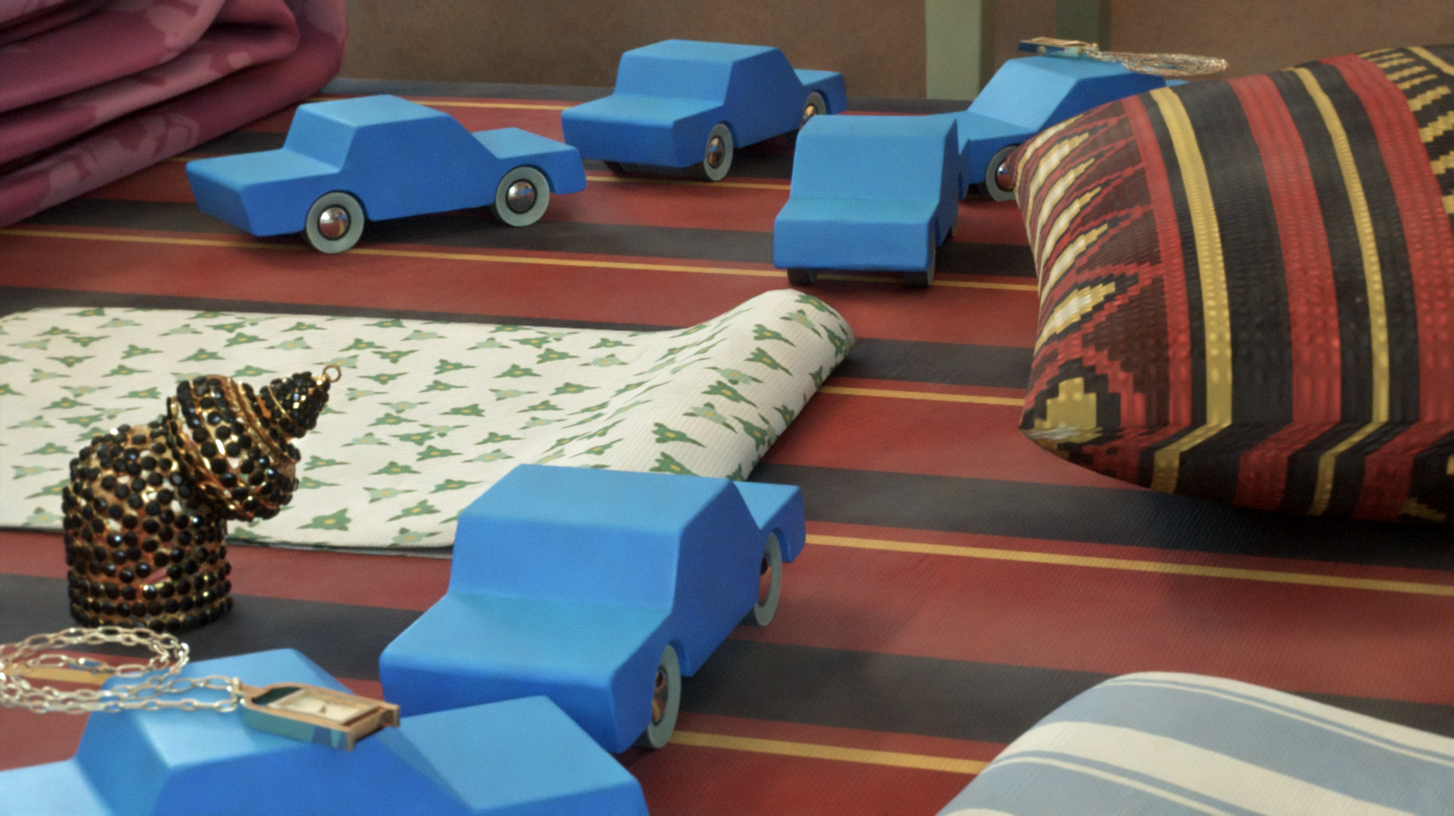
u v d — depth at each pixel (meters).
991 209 1.301
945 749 0.743
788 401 0.993
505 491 0.775
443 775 0.662
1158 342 0.832
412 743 0.679
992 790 0.666
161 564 0.823
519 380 1.044
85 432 0.996
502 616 0.741
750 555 0.797
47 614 0.847
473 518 0.759
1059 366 0.835
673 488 0.773
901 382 1.051
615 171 1.390
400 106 1.276
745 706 0.772
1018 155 1.123
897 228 1.148
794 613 0.836
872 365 1.072
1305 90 0.985
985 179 1.311
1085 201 0.953
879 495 0.933
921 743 0.747
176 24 1.417
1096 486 0.937
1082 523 0.904
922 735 0.752
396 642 0.727
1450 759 0.672
